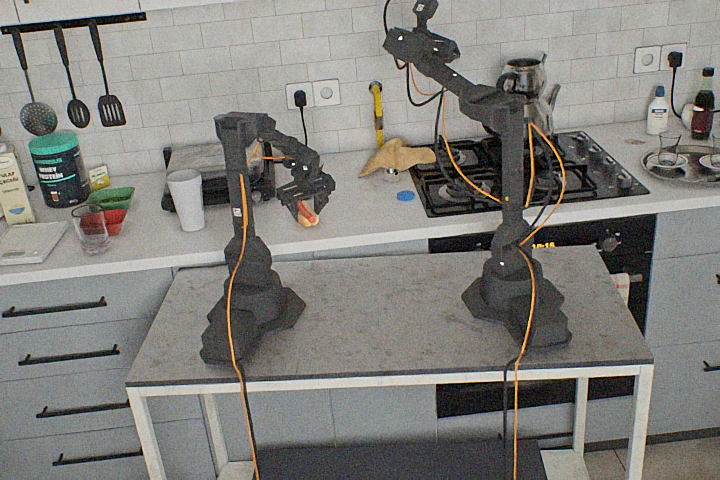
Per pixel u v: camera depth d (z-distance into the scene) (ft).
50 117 7.571
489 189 6.869
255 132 5.035
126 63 7.543
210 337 5.063
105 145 7.892
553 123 7.435
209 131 7.915
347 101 7.892
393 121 8.027
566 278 5.695
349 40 7.619
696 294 6.937
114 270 6.294
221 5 7.373
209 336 5.075
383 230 6.375
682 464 7.709
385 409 7.231
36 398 6.859
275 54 7.621
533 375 4.860
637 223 6.562
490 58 7.814
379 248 6.469
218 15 7.412
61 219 7.140
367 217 6.626
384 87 7.859
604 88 8.053
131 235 6.699
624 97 8.115
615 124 8.181
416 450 6.709
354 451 6.762
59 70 7.521
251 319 5.220
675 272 6.814
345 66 7.731
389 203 6.849
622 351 4.848
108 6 6.282
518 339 5.006
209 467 7.370
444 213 6.525
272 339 5.297
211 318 5.552
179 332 5.475
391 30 5.508
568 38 7.787
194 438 7.201
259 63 7.648
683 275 6.835
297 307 5.589
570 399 7.358
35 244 6.572
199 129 7.897
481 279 5.465
